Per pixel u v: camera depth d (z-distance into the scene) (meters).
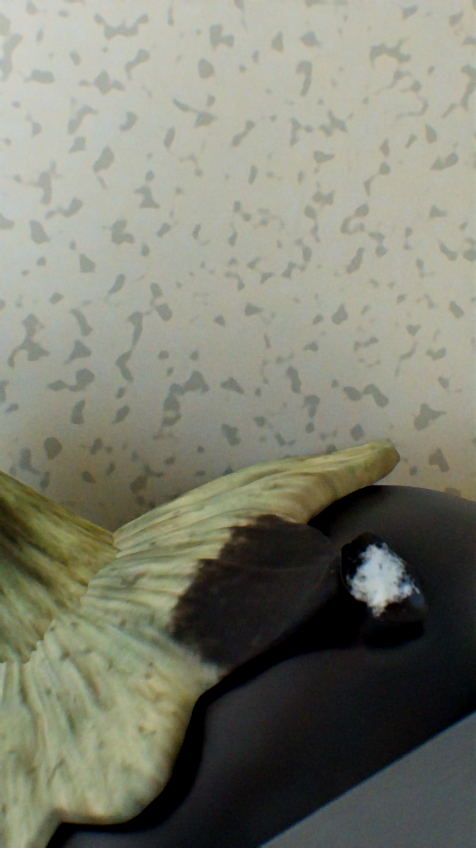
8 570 0.150
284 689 0.136
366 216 0.185
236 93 0.177
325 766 0.131
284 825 0.130
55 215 0.176
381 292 0.187
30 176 0.174
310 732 0.133
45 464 0.182
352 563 0.138
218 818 0.131
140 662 0.143
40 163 0.174
